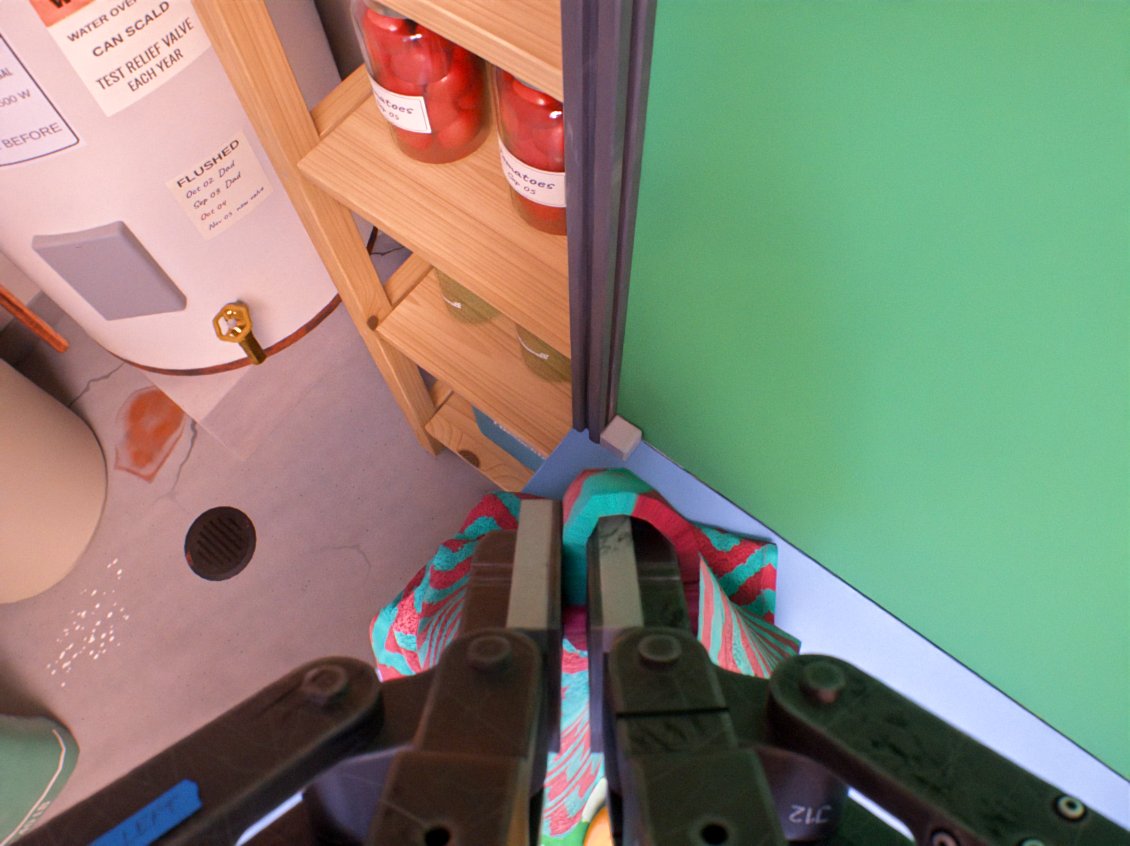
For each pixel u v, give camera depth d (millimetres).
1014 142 179
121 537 1351
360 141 691
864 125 206
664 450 501
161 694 1255
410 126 628
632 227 315
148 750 1221
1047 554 308
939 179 203
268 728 84
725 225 281
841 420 335
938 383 272
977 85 174
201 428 1426
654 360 408
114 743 1223
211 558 1336
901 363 277
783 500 442
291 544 1350
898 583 429
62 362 1476
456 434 1273
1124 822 422
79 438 1317
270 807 78
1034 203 189
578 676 175
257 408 1339
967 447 289
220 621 1301
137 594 1315
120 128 780
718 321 337
